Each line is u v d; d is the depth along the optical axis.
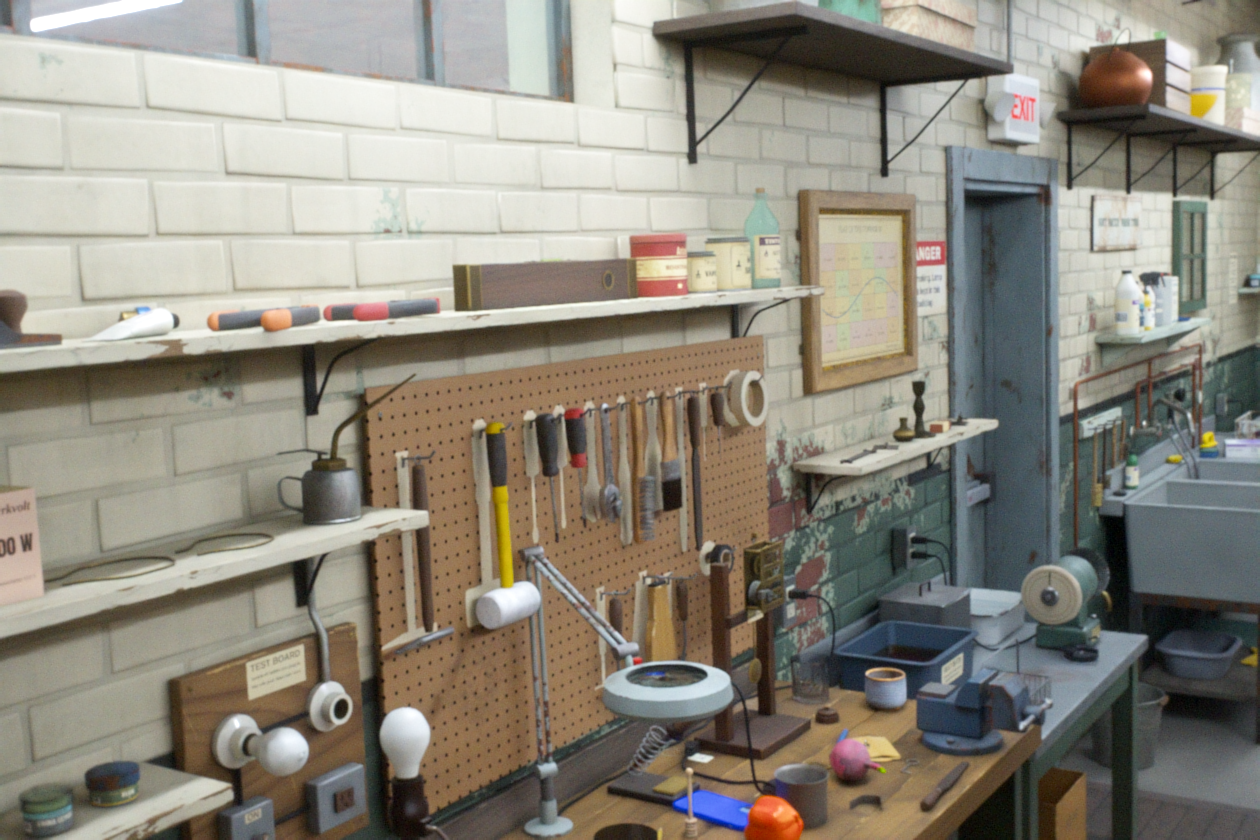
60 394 1.626
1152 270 5.913
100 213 1.660
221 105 1.805
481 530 2.228
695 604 2.793
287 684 1.896
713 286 2.609
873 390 3.549
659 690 1.898
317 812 1.919
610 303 2.254
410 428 2.084
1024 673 3.407
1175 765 4.937
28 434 1.595
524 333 2.347
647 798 2.427
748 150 2.968
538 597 2.246
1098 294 5.237
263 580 1.888
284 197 1.899
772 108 3.050
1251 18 7.547
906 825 2.286
